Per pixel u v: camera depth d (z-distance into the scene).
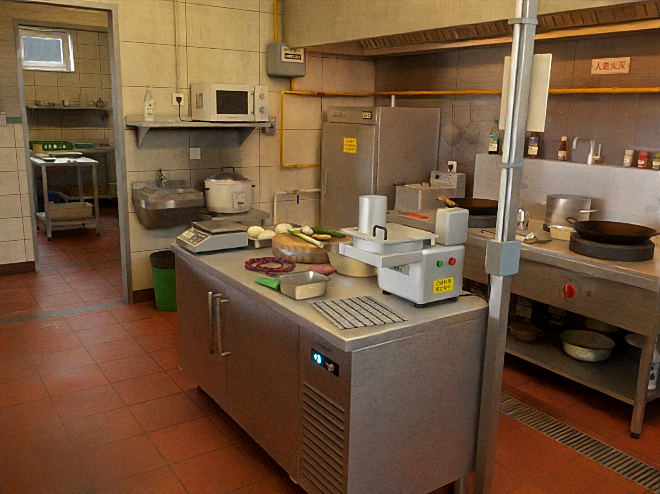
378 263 1.940
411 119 4.600
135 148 4.308
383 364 1.896
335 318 1.962
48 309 4.360
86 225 7.390
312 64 4.994
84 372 3.353
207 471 2.470
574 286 2.946
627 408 3.083
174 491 2.337
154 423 2.833
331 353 1.906
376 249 1.976
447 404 2.116
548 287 3.072
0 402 2.997
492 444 2.208
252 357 2.386
